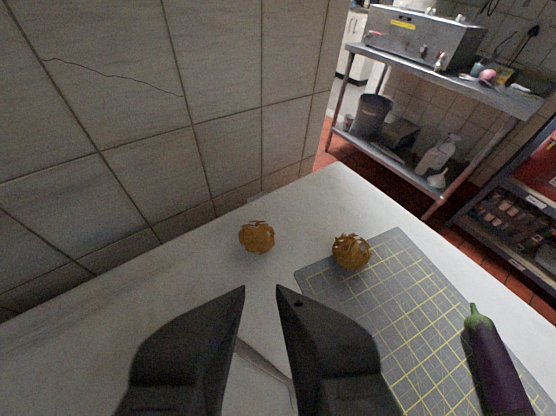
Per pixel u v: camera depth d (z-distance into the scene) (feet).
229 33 1.038
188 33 0.939
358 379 0.194
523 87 3.288
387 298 0.948
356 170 6.045
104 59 0.824
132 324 0.822
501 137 3.113
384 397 0.178
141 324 0.825
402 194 5.521
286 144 1.870
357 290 0.965
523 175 3.496
